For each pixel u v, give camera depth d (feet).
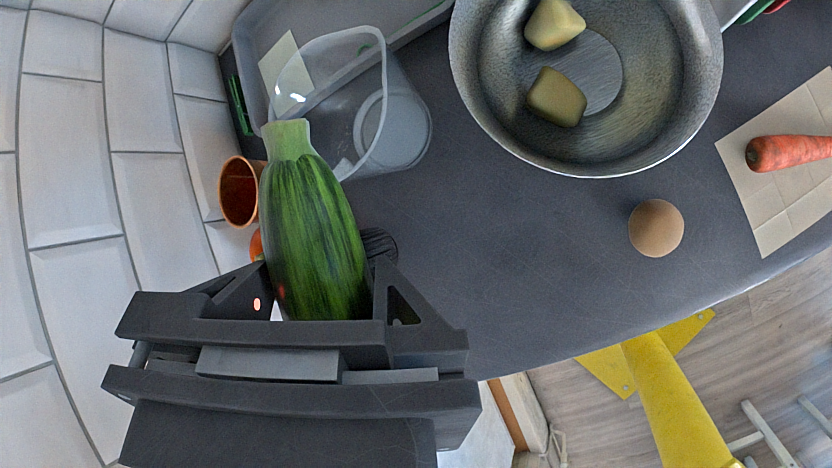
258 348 0.235
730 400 3.000
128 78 0.921
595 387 3.739
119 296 0.722
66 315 0.557
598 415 3.754
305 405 0.197
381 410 0.199
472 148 1.017
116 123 0.850
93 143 0.755
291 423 0.197
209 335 0.231
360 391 0.208
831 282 2.321
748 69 0.649
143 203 0.889
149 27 1.006
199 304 0.254
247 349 0.234
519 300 1.024
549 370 3.957
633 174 0.844
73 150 0.684
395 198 1.142
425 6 0.994
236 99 1.353
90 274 0.658
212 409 0.194
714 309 3.056
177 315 0.242
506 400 3.547
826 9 0.475
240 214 1.109
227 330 0.237
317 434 0.193
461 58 0.750
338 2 1.118
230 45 1.400
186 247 0.999
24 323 0.443
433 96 1.041
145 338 0.225
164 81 1.085
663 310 0.849
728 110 0.699
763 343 2.790
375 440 0.193
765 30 0.598
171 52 1.152
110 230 0.759
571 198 0.924
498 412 3.474
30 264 0.506
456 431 0.259
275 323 0.246
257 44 1.308
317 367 0.228
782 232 0.666
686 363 3.241
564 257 0.953
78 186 0.683
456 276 1.095
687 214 0.793
